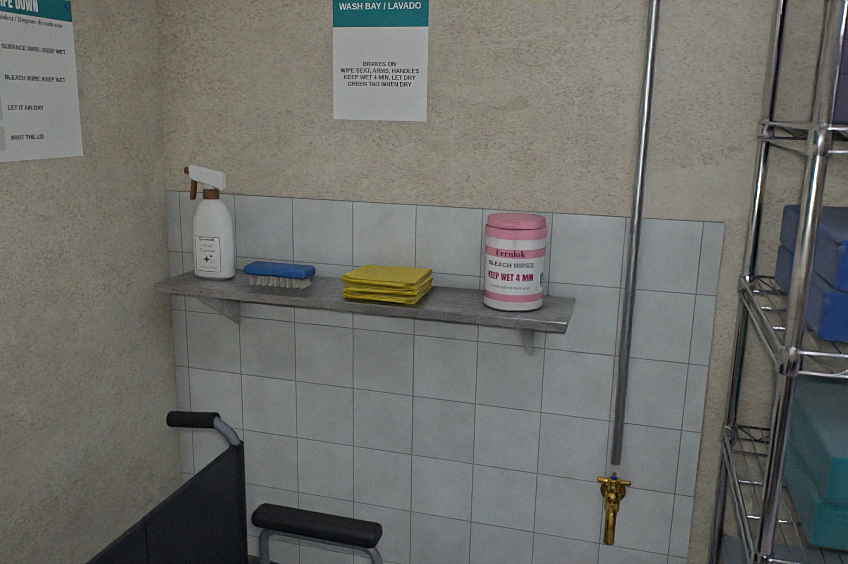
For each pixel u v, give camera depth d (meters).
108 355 1.678
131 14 1.658
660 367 1.586
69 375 1.565
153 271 1.811
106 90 1.602
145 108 1.731
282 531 1.411
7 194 1.373
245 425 1.909
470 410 1.728
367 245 1.711
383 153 1.662
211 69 1.732
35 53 1.406
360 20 1.610
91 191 1.583
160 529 1.205
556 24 1.504
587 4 1.480
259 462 1.921
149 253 1.790
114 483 1.735
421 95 1.608
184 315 1.888
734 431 1.545
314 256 1.753
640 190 1.497
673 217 1.522
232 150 1.762
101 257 1.629
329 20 1.631
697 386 1.573
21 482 1.462
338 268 1.743
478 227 1.630
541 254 1.481
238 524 1.457
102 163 1.608
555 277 1.607
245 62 1.705
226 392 1.903
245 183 1.771
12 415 1.427
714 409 1.582
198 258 1.695
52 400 1.524
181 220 1.831
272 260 1.786
